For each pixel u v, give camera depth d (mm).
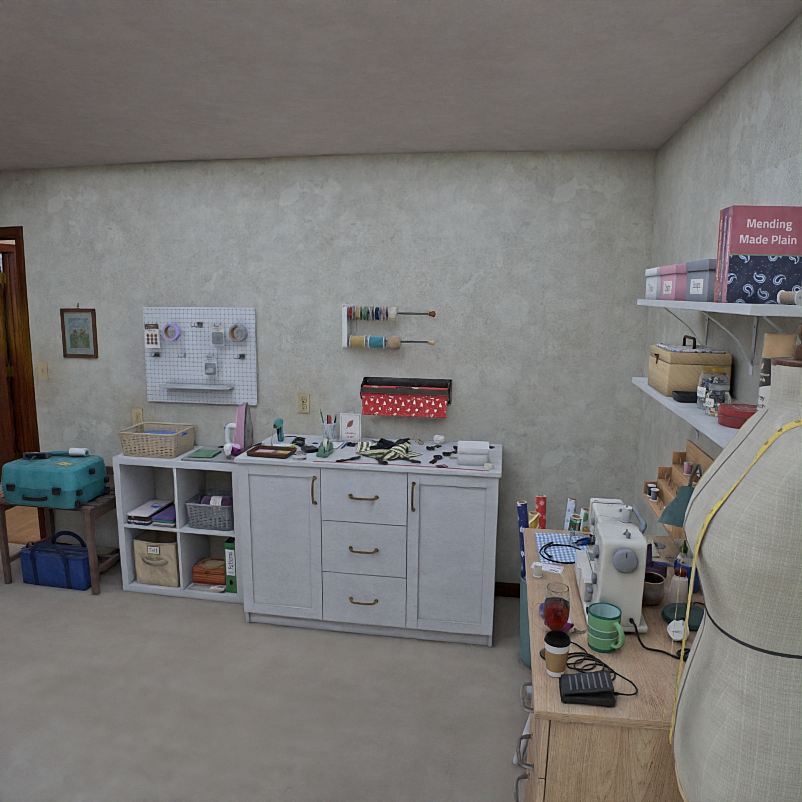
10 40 1736
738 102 1958
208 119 2638
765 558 828
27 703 2550
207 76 2096
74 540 4023
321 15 1622
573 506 2909
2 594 3486
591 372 3323
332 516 3071
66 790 2093
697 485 1045
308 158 3378
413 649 3046
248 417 3553
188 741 2370
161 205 3555
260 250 3504
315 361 3558
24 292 3773
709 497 941
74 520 3997
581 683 1500
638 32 1687
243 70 2041
